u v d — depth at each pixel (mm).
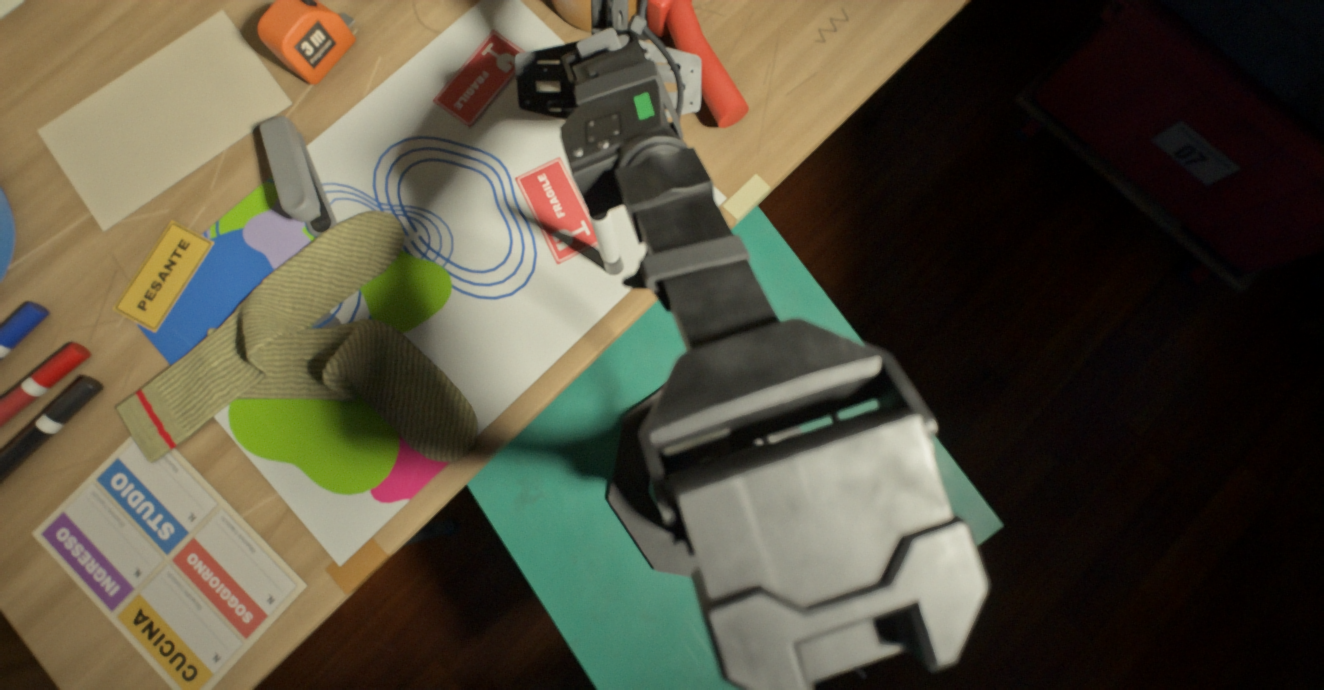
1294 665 1259
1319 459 1330
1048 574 1290
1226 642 1267
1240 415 1346
